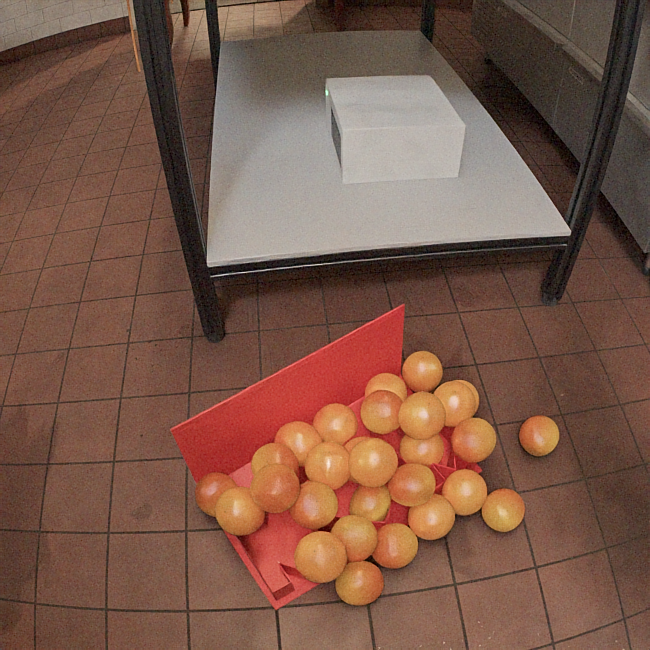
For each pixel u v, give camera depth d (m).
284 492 0.809
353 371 1.011
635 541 0.880
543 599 0.831
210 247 1.061
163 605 0.841
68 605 0.826
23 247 1.455
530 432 0.982
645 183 1.150
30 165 1.763
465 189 1.176
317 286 1.316
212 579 0.876
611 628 0.775
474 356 1.174
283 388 0.921
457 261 1.367
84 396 1.120
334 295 1.296
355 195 1.161
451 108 1.153
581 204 1.033
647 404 1.077
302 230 1.088
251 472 0.988
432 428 0.896
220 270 1.055
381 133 1.100
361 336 0.961
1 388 1.132
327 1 2.756
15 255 1.433
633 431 1.036
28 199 1.616
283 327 1.236
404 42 1.780
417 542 0.870
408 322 1.239
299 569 0.777
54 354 1.195
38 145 1.859
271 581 0.869
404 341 1.204
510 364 1.158
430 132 1.109
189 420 0.835
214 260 1.037
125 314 1.271
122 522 0.940
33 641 0.769
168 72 0.741
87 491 0.978
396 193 1.165
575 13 1.265
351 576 0.811
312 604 0.849
